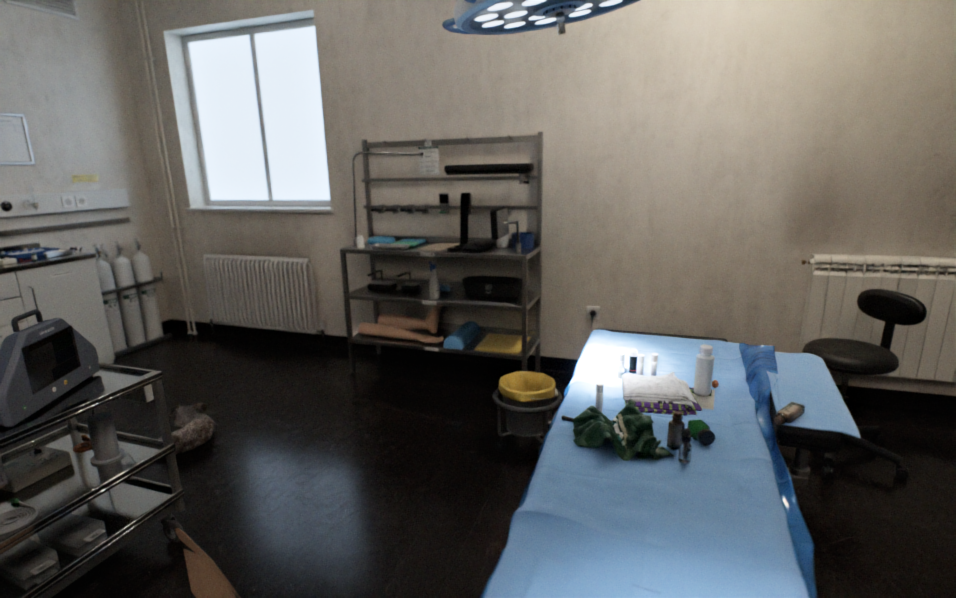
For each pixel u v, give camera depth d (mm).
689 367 1797
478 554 2025
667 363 1833
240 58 4263
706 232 3228
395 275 4040
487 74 3445
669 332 3447
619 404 1555
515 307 3290
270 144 4362
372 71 3707
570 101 3312
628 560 987
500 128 3500
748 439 1319
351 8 3649
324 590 1871
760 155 3035
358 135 3862
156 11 4199
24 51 3721
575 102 3303
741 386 1640
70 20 3992
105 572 1980
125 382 1934
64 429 2212
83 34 4086
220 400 3439
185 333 4875
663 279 3380
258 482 2528
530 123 3427
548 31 3258
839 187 2943
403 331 3710
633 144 3248
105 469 1927
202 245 4625
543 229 3565
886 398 3111
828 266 2950
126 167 4477
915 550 1984
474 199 3679
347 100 3825
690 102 3090
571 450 1323
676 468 1234
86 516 1986
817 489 2363
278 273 4351
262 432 3008
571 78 3278
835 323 3001
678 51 3049
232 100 4385
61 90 3963
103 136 4278
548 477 1215
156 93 4343
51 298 3459
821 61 2835
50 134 3910
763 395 1498
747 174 3080
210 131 4536
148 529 2213
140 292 4542
